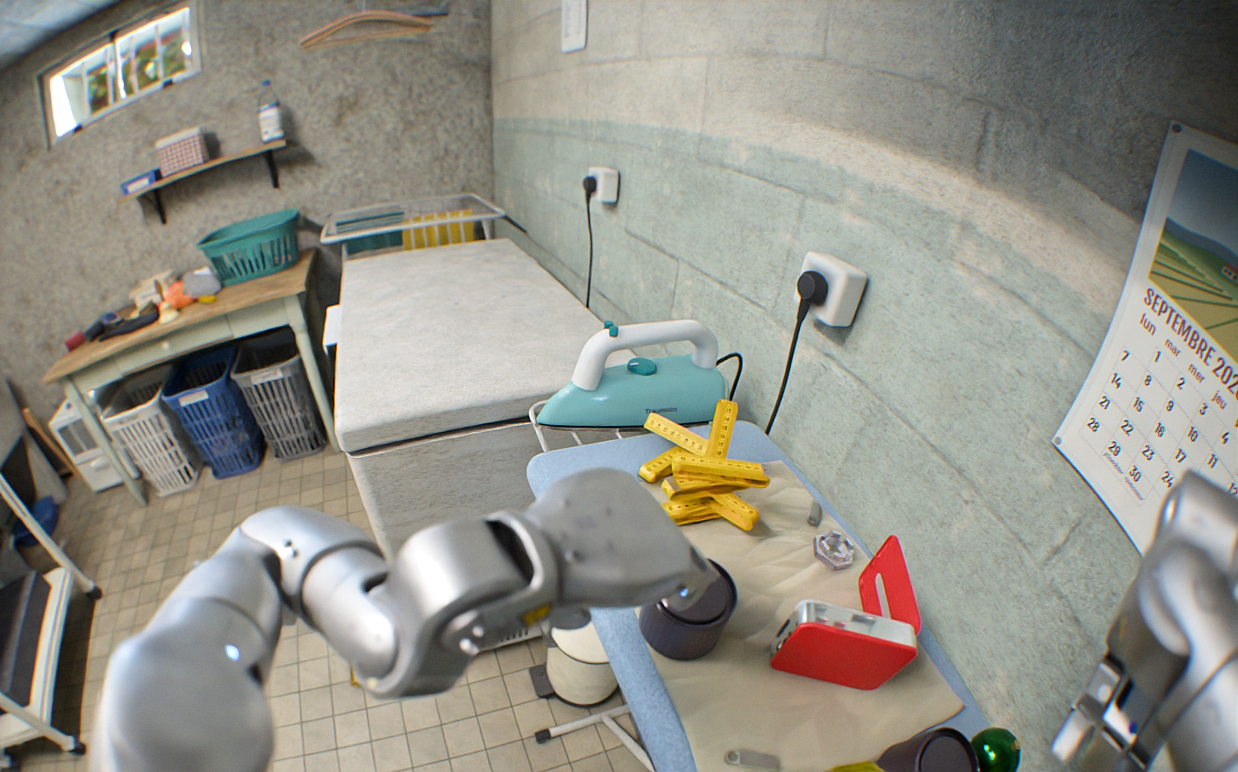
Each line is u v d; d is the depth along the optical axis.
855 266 0.446
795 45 0.333
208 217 1.442
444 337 0.872
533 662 1.361
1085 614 0.258
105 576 1.537
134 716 0.119
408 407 0.712
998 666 0.372
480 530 0.219
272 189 1.468
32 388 1.544
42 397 1.610
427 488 0.831
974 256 0.291
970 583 0.404
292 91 1.178
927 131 0.260
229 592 0.208
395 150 1.519
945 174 0.273
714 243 0.680
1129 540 0.200
